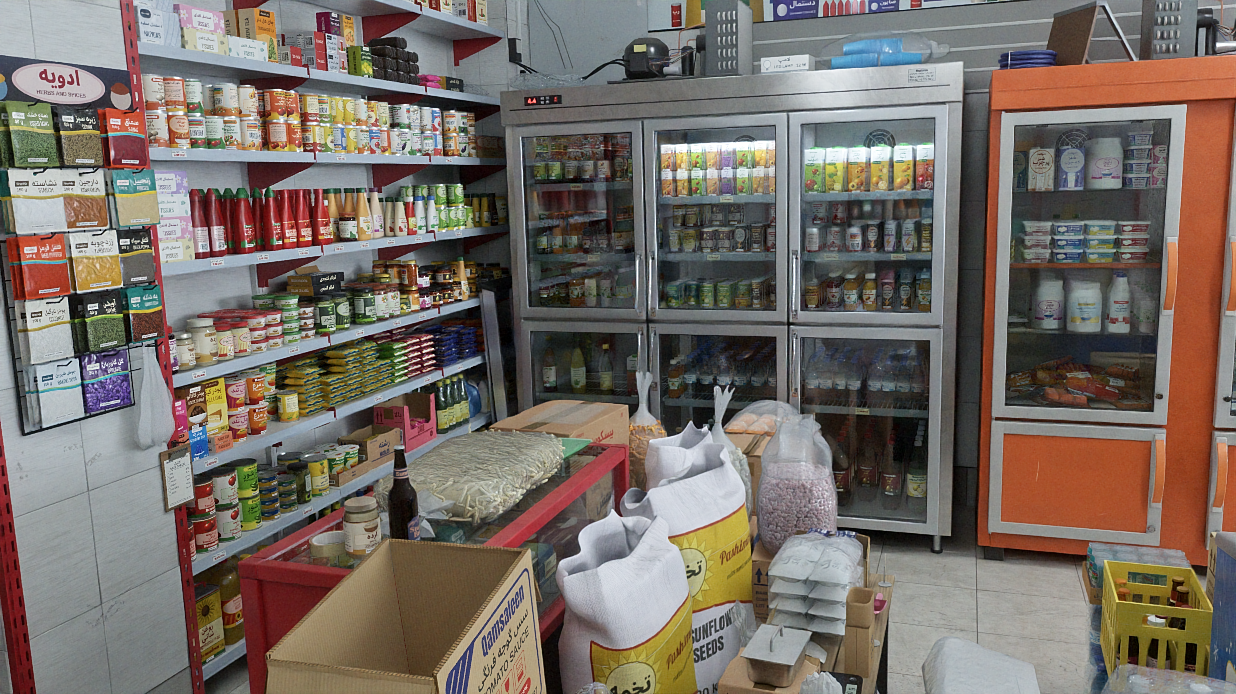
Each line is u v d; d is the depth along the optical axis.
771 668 2.110
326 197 3.991
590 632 2.136
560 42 5.396
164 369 3.034
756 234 4.521
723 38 4.413
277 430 3.582
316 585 1.980
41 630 2.657
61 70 2.648
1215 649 2.465
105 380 2.749
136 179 2.821
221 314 3.529
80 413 2.677
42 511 2.650
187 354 3.161
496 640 1.526
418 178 5.034
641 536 2.456
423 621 1.770
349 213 3.966
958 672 1.757
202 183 3.620
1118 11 4.494
